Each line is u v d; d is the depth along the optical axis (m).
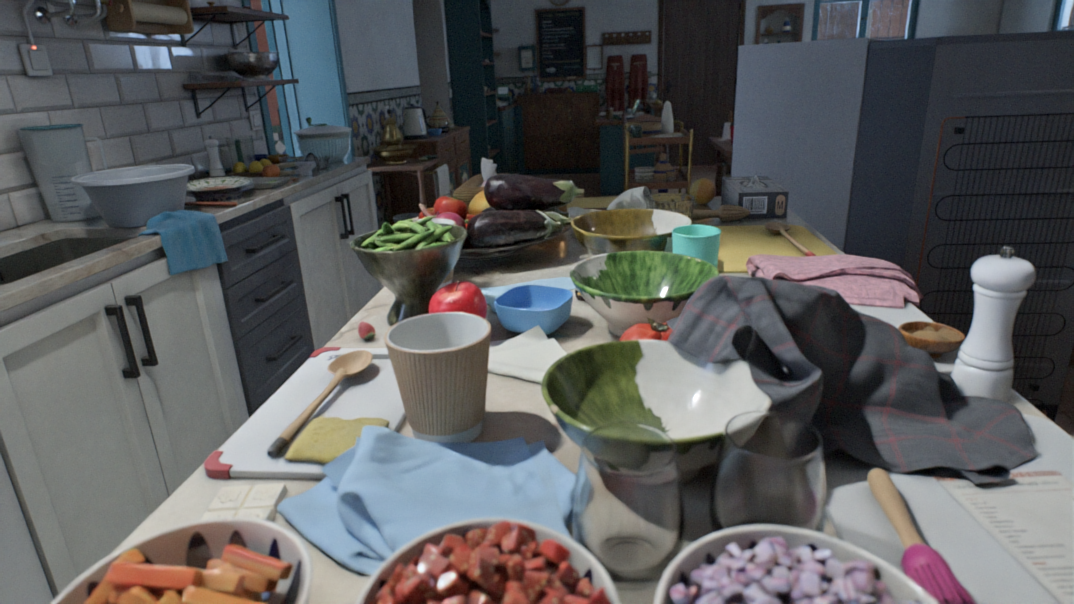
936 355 0.757
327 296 2.545
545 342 0.862
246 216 1.998
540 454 0.604
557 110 8.034
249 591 0.413
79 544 1.359
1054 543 0.467
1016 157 1.815
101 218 1.830
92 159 2.025
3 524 1.188
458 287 0.883
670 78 8.137
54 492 1.298
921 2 7.560
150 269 1.552
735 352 0.613
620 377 0.660
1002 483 0.534
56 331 1.289
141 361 1.519
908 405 0.626
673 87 8.168
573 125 8.067
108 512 1.437
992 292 0.645
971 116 1.770
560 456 0.614
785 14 7.899
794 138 2.474
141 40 2.242
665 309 0.798
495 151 7.168
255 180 2.310
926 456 0.556
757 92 2.558
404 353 0.591
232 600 0.360
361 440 0.581
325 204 2.529
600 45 8.080
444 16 6.292
